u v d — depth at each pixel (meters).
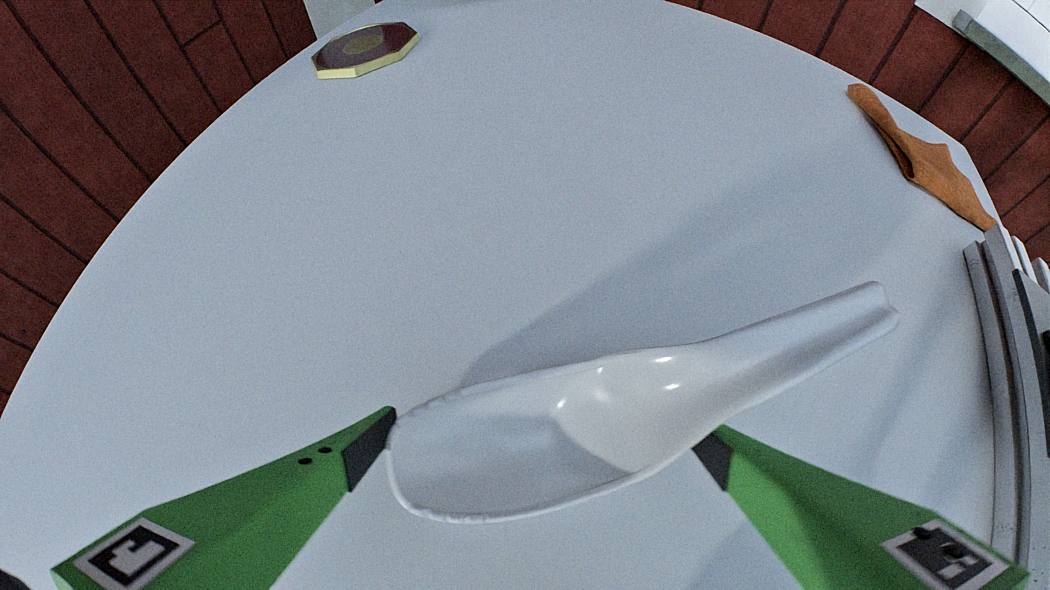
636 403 0.113
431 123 0.223
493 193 0.192
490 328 0.157
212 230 0.186
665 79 0.254
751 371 0.094
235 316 0.158
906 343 0.148
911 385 0.136
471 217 0.185
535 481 0.119
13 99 0.192
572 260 0.173
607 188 0.194
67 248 0.346
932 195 0.210
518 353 0.152
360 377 0.146
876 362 0.144
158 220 0.194
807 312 0.091
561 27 0.297
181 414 0.133
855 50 0.344
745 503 0.072
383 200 0.192
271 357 0.149
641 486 0.125
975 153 0.314
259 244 0.180
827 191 0.201
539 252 0.175
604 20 0.309
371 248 0.177
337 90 0.251
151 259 0.177
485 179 0.197
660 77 0.255
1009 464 0.096
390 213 0.187
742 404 0.089
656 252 0.175
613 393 0.119
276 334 0.154
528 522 0.120
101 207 0.387
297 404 0.139
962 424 0.122
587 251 0.175
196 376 0.142
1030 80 0.174
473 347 0.153
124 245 0.184
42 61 0.210
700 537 0.114
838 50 0.359
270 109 0.247
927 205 0.203
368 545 0.114
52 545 0.085
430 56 0.270
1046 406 0.080
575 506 0.123
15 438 0.109
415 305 0.162
